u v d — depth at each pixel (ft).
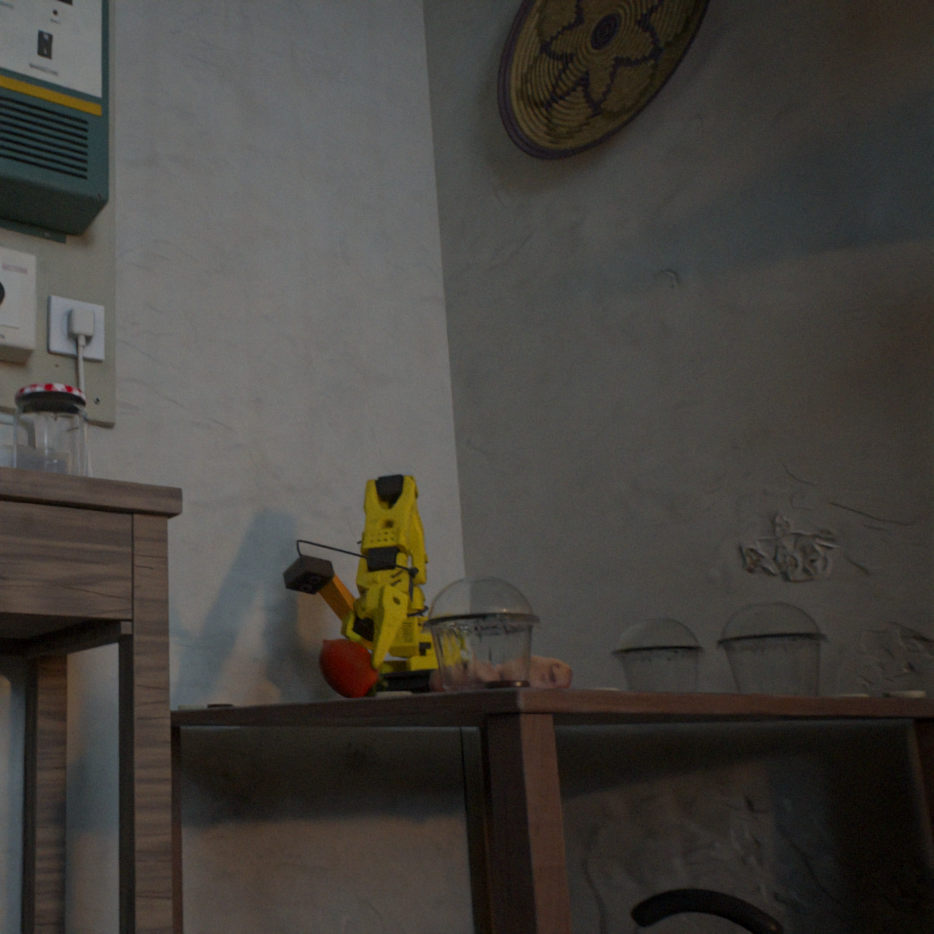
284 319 5.043
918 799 3.269
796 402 3.739
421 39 5.918
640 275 4.416
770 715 2.682
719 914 2.832
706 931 3.898
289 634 4.699
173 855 3.888
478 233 5.384
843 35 3.687
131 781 3.001
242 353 4.884
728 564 3.934
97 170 4.214
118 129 4.799
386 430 5.214
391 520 3.749
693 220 4.196
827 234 3.683
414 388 5.361
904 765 3.314
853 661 3.485
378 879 4.667
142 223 4.760
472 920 4.869
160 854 2.972
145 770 3.001
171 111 4.966
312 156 5.342
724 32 4.133
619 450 4.444
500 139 5.286
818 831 3.546
